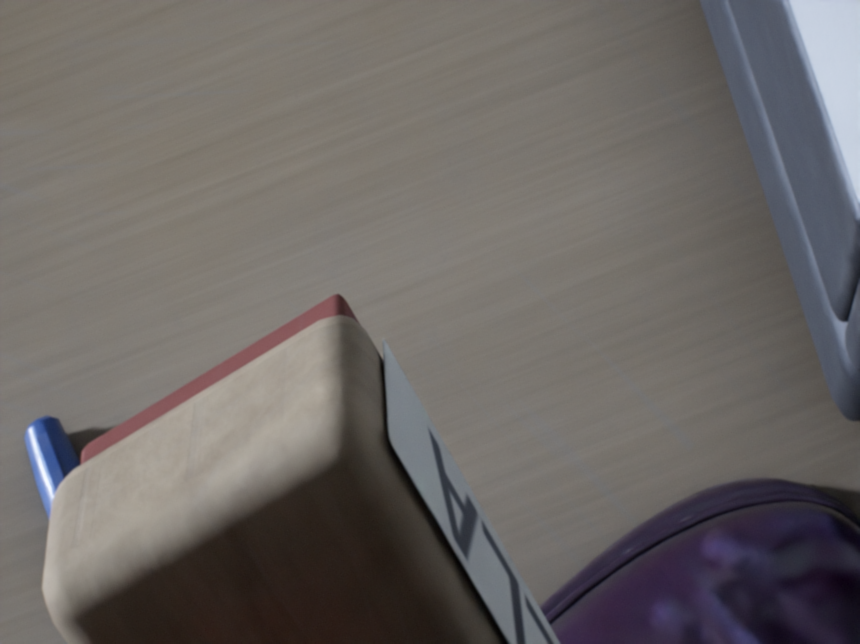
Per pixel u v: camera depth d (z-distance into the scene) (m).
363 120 0.490
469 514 0.176
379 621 0.169
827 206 0.415
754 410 0.468
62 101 0.496
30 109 0.496
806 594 0.438
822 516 0.445
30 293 0.484
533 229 0.481
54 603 0.168
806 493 0.455
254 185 0.488
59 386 0.478
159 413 0.179
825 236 0.423
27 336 0.482
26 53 0.500
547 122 0.488
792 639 0.434
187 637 0.169
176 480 0.167
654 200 0.481
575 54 0.492
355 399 0.164
